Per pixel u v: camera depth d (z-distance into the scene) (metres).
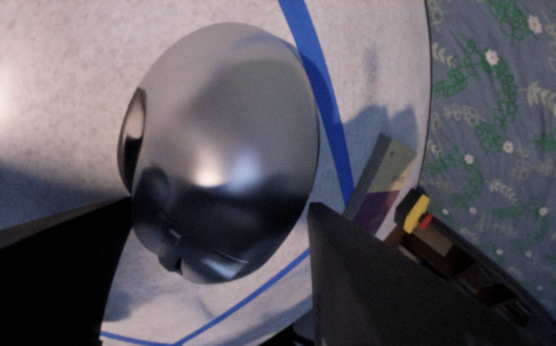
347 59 0.145
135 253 0.121
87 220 0.058
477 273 0.712
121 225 0.080
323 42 0.126
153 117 0.063
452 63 0.194
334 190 0.218
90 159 0.082
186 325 0.200
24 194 0.057
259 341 0.396
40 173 0.063
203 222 0.061
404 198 0.403
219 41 0.068
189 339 0.223
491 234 0.268
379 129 0.215
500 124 0.170
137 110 0.082
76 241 0.050
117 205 0.079
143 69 0.080
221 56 0.064
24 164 0.053
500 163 0.198
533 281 0.143
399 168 0.261
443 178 0.346
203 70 0.061
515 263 0.205
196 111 0.058
